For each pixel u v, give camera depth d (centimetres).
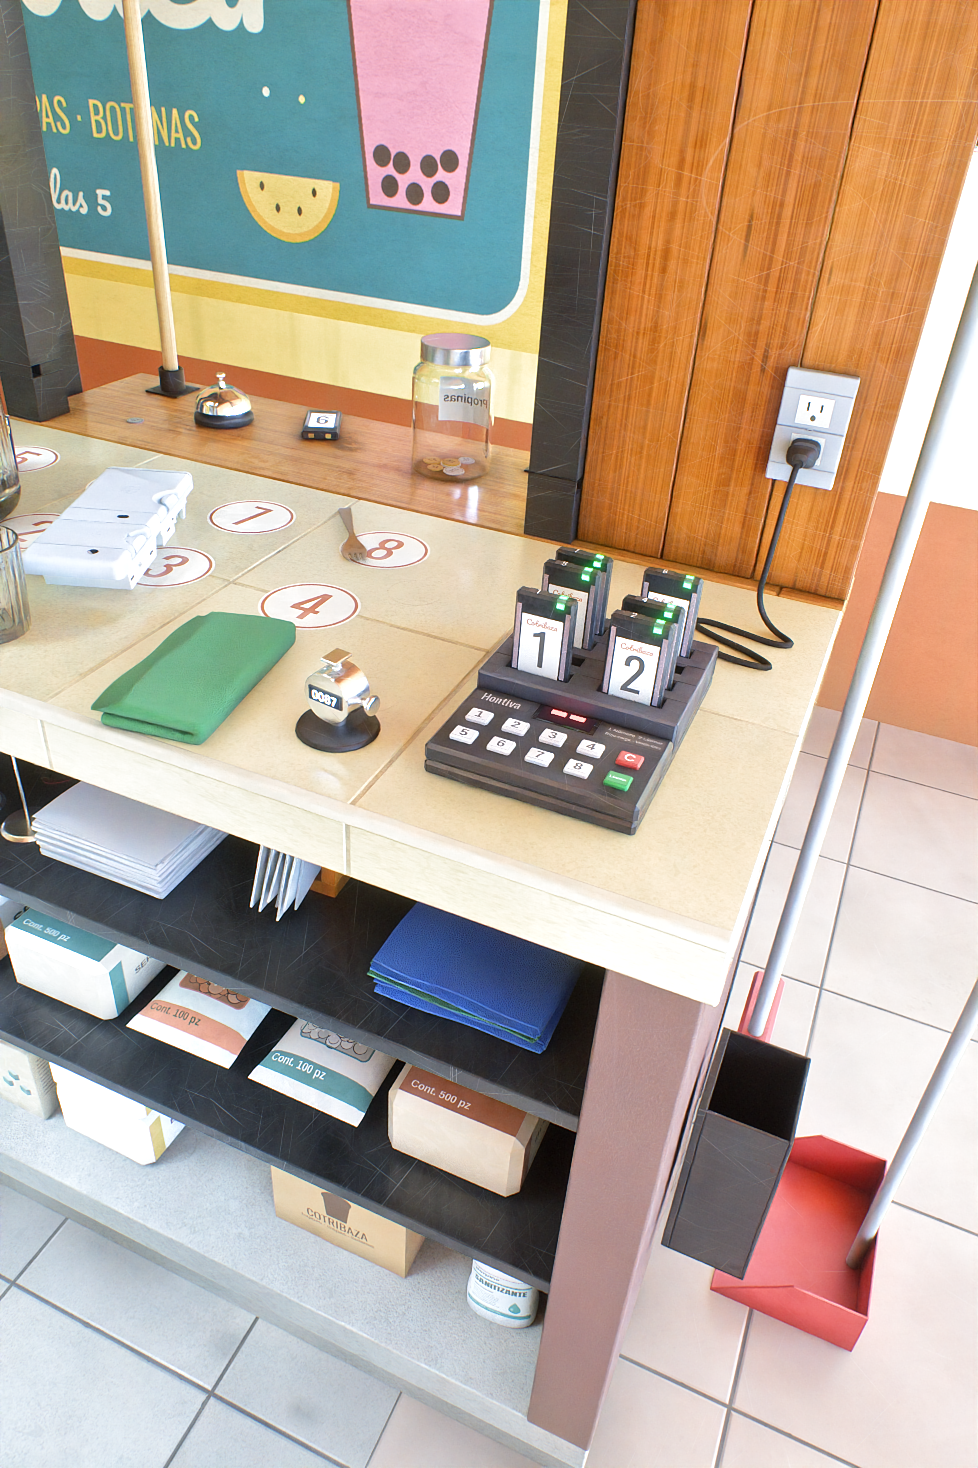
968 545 246.5
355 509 126.4
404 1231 129.9
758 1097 119.2
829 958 203.5
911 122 89.7
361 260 271.9
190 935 106.6
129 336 313.9
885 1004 194.4
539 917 75.3
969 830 240.7
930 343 228.5
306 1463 126.6
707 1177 111.9
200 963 103.5
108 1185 144.4
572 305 107.5
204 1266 139.0
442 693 92.4
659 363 108.5
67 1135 150.4
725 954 69.9
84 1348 135.9
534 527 122.2
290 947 106.0
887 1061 183.3
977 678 261.6
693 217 100.3
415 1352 128.6
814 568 112.8
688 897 72.1
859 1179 160.8
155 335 309.9
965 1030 121.6
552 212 103.7
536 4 226.4
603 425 114.3
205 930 107.3
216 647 92.4
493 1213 112.9
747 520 113.1
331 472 136.4
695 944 70.5
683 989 73.1
